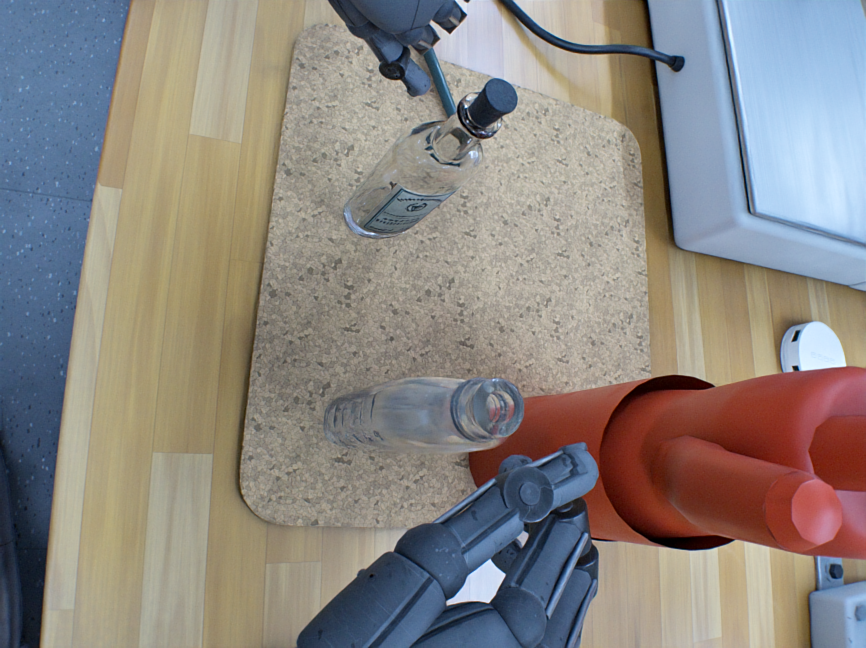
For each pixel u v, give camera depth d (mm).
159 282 307
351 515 320
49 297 1067
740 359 476
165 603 278
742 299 491
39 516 991
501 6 447
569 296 411
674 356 446
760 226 407
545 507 157
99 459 279
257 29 359
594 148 450
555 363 395
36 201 1089
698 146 434
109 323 293
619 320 425
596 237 432
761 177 400
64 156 1125
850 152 460
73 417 278
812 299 534
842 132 461
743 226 403
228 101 343
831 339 504
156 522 284
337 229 351
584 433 274
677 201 448
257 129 347
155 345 301
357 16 278
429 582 139
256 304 326
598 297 421
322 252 344
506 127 419
